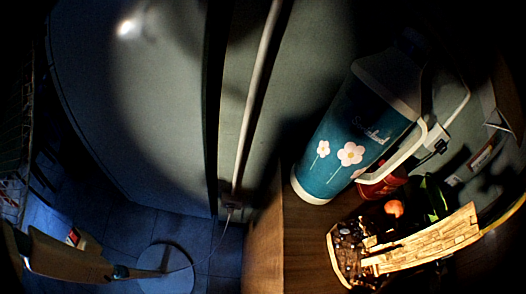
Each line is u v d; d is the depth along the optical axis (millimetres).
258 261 468
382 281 245
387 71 131
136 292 618
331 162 247
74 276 125
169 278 704
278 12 157
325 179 275
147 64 233
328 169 258
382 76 135
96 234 695
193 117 359
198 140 424
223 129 367
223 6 224
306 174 304
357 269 257
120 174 588
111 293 534
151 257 744
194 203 790
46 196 558
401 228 366
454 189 629
